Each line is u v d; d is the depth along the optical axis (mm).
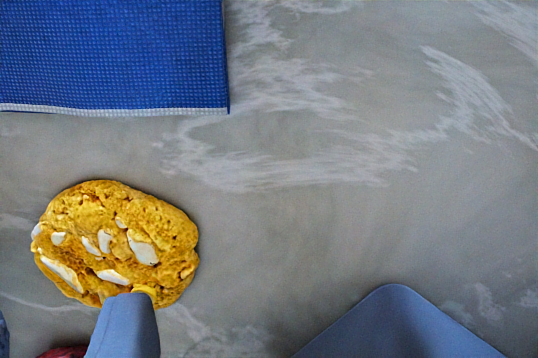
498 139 263
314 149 275
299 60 258
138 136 281
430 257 292
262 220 293
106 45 253
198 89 260
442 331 286
